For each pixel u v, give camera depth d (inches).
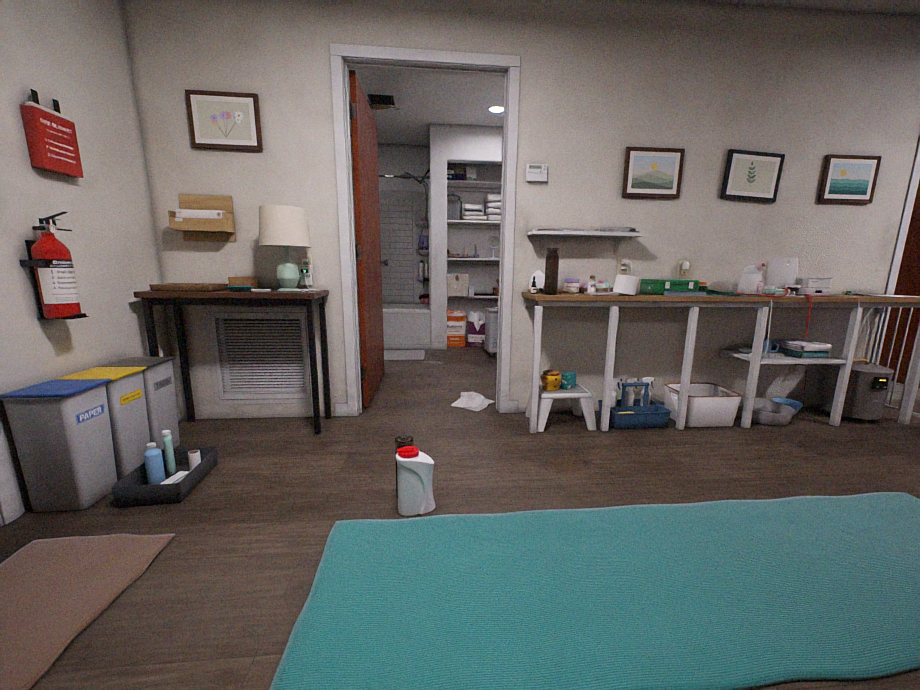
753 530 58.08
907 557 53.20
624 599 45.55
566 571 49.62
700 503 64.32
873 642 40.69
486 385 129.18
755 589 47.33
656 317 103.59
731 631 41.66
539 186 94.54
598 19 88.78
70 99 68.69
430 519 59.21
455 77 126.60
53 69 65.72
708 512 61.94
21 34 60.77
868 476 74.64
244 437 87.66
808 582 48.56
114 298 77.59
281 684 35.71
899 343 136.67
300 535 55.97
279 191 89.61
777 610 44.45
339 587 46.47
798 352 97.99
